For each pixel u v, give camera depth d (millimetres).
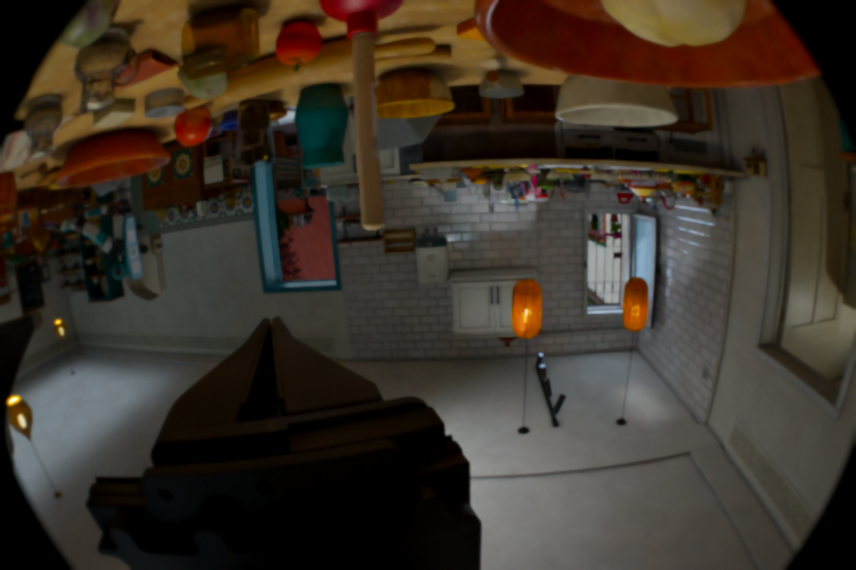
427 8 424
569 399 3618
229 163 4027
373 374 4496
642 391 3548
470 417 3497
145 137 730
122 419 3312
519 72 737
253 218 4590
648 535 1835
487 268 4482
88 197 4716
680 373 3307
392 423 76
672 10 232
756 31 270
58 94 339
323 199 8168
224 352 5096
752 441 1975
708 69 379
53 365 4573
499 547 2000
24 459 2133
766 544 1336
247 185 4498
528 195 3979
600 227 6537
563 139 2488
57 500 1829
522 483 2559
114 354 5141
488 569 1840
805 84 1496
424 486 68
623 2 264
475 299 4245
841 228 1731
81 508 1868
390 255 4547
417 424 75
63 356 4960
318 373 96
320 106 730
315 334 4873
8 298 3710
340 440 71
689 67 397
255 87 529
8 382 157
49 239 4496
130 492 56
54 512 1683
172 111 589
